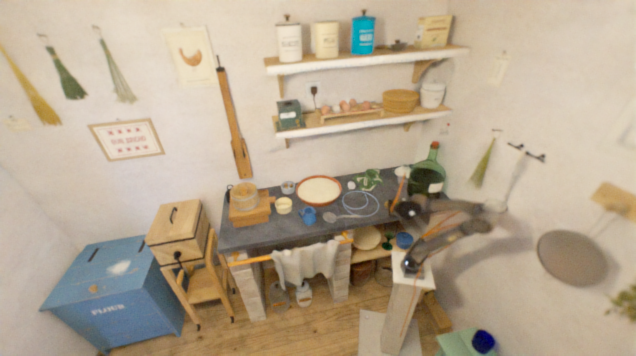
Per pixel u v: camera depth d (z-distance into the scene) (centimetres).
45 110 113.8
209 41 113.6
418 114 130.7
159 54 113.8
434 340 161.0
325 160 163.9
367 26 107.2
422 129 164.2
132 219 158.8
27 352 125.5
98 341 154.6
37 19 100.3
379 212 140.6
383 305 181.0
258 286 163.5
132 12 104.2
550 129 90.4
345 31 124.3
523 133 99.9
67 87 110.5
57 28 102.7
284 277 144.1
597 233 82.3
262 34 117.8
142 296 140.8
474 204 81.6
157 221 133.8
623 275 78.0
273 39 119.9
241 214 131.8
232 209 137.3
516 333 118.0
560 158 88.8
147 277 140.8
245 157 145.7
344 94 142.2
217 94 128.3
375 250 170.4
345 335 166.0
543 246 92.6
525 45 94.4
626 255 76.6
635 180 72.1
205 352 162.1
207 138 139.8
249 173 152.1
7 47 103.2
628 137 74.0
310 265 139.1
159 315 153.2
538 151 95.5
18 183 132.7
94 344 155.5
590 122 79.6
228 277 186.7
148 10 104.8
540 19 88.6
